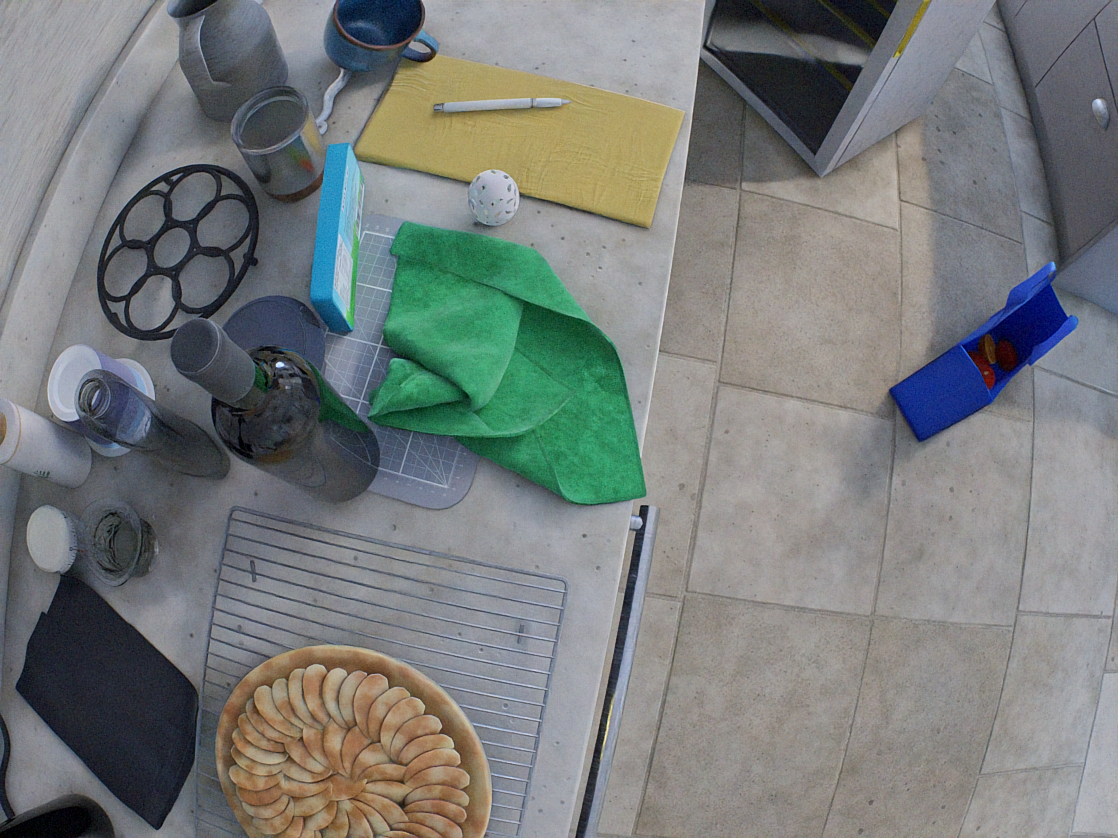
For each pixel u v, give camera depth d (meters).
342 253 0.613
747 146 1.748
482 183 0.627
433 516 0.627
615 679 0.771
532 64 0.732
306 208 0.688
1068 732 1.426
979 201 1.747
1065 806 1.376
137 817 0.546
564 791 0.577
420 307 0.661
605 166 0.701
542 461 0.624
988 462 1.585
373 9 0.704
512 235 0.685
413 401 0.601
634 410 0.651
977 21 1.311
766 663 1.480
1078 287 1.654
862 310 1.659
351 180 0.635
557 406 0.637
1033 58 1.675
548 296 0.650
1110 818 1.365
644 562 0.799
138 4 0.620
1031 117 1.846
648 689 1.464
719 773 1.425
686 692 1.464
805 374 1.620
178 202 0.690
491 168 0.697
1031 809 1.378
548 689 0.579
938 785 1.409
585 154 0.704
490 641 0.605
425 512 0.627
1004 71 1.887
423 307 0.661
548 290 0.652
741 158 1.743
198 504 0.622
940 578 1.523
